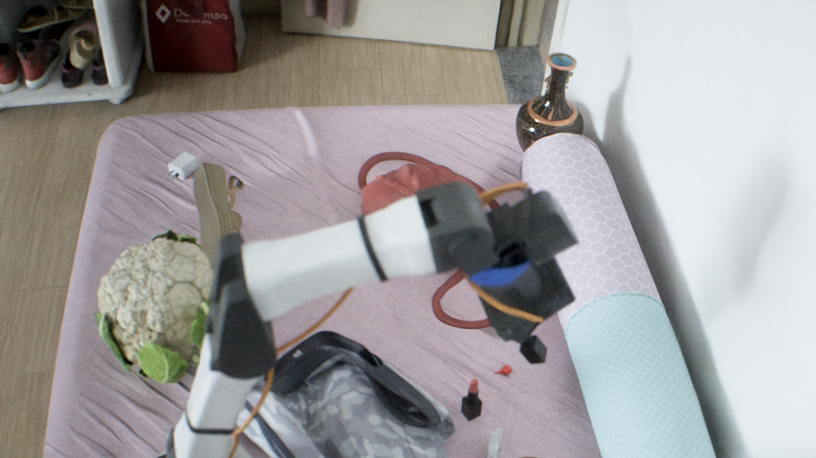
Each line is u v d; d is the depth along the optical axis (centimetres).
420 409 121.4
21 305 183.0
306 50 259.8
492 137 169.8
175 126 151.9
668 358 129.9
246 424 95.8
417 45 273.5
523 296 97.6
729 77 120.1
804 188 103.8
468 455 128.2
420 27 268.6
